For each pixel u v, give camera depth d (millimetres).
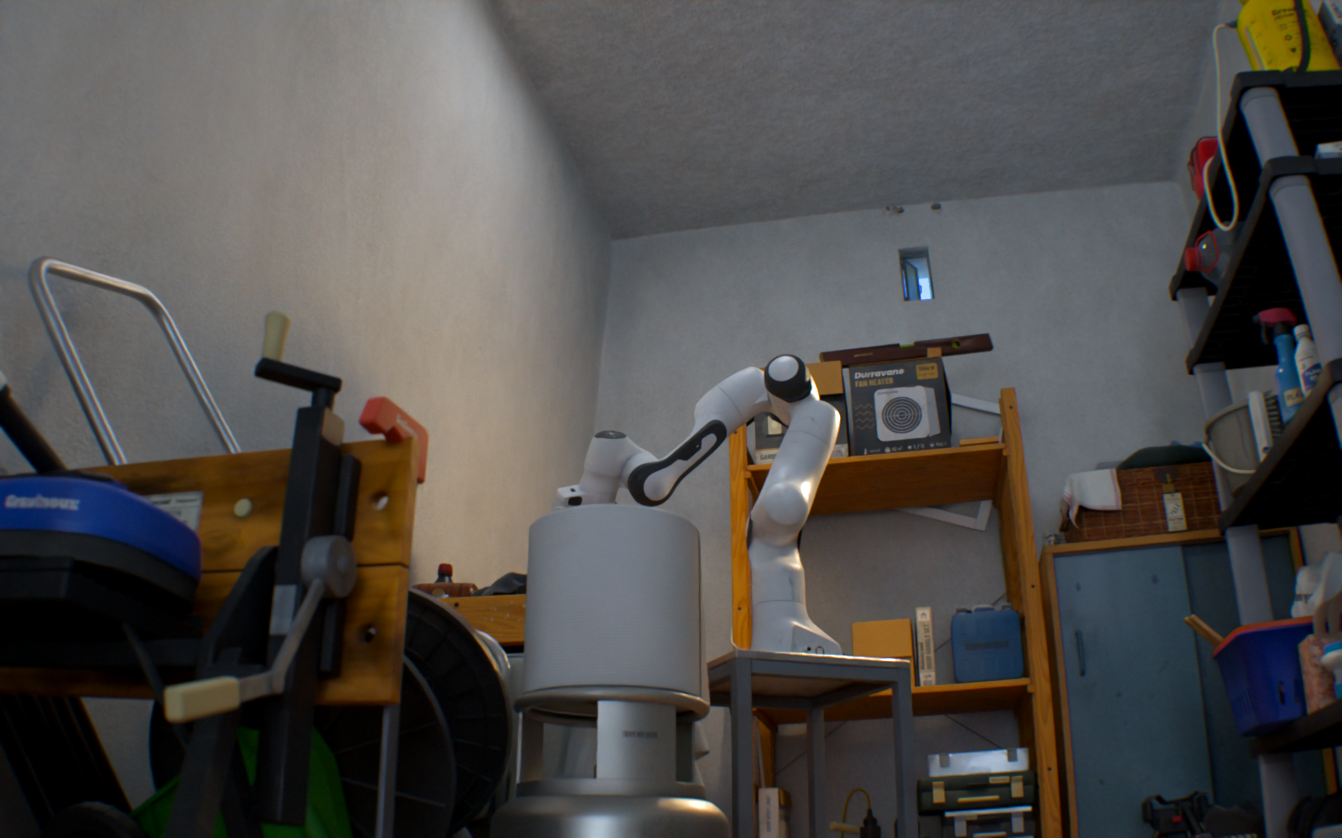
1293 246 1844
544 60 3443
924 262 4197
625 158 3933
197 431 1726
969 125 3703
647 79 3526
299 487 945
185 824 706
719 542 3809
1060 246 3947
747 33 3333
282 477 1032
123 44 1576
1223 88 3223
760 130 3774
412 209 2657
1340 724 1843
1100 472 3168
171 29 1703
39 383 1366
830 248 4180
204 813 721
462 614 1889
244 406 1871
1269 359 2598
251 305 1923
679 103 3642
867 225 4183
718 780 3475
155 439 1614
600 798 1211
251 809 860
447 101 2876
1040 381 3752
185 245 1728
